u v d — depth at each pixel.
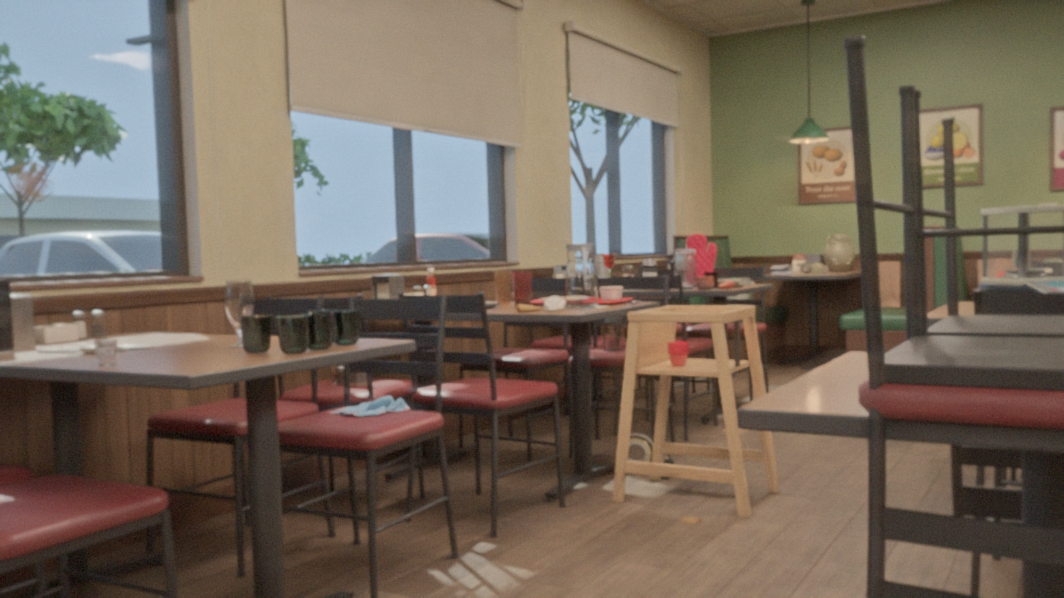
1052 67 7.040
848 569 2.811
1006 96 7.202
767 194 8.166
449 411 3.359
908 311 1.534
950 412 1.157
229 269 3.650
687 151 7.894
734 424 3.362
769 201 8.161
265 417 2.336
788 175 8.065
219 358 2.251
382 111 4.401
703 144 8.228
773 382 6.668
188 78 3.510
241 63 3.702
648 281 4.696
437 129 4.763
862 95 1.156
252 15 3.751
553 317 3.497
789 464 4.170
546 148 5.812
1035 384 1.117
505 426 5.279
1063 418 1.096
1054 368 1.110
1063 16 6.986
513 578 2.814
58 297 3.023
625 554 3.005
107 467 3.192
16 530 1.779
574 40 6.078
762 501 3.580
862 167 1.169
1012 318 1.811
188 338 2.870
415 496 3.805
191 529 3.437
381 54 4.396
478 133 5.102
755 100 8.170
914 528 1.183
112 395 3.207
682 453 3.867
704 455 3.819
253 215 3.755
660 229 7.676
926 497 3.575
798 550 2.997
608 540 3.154
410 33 4.588
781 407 1.342
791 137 7.377
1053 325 1.645
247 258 3.728
